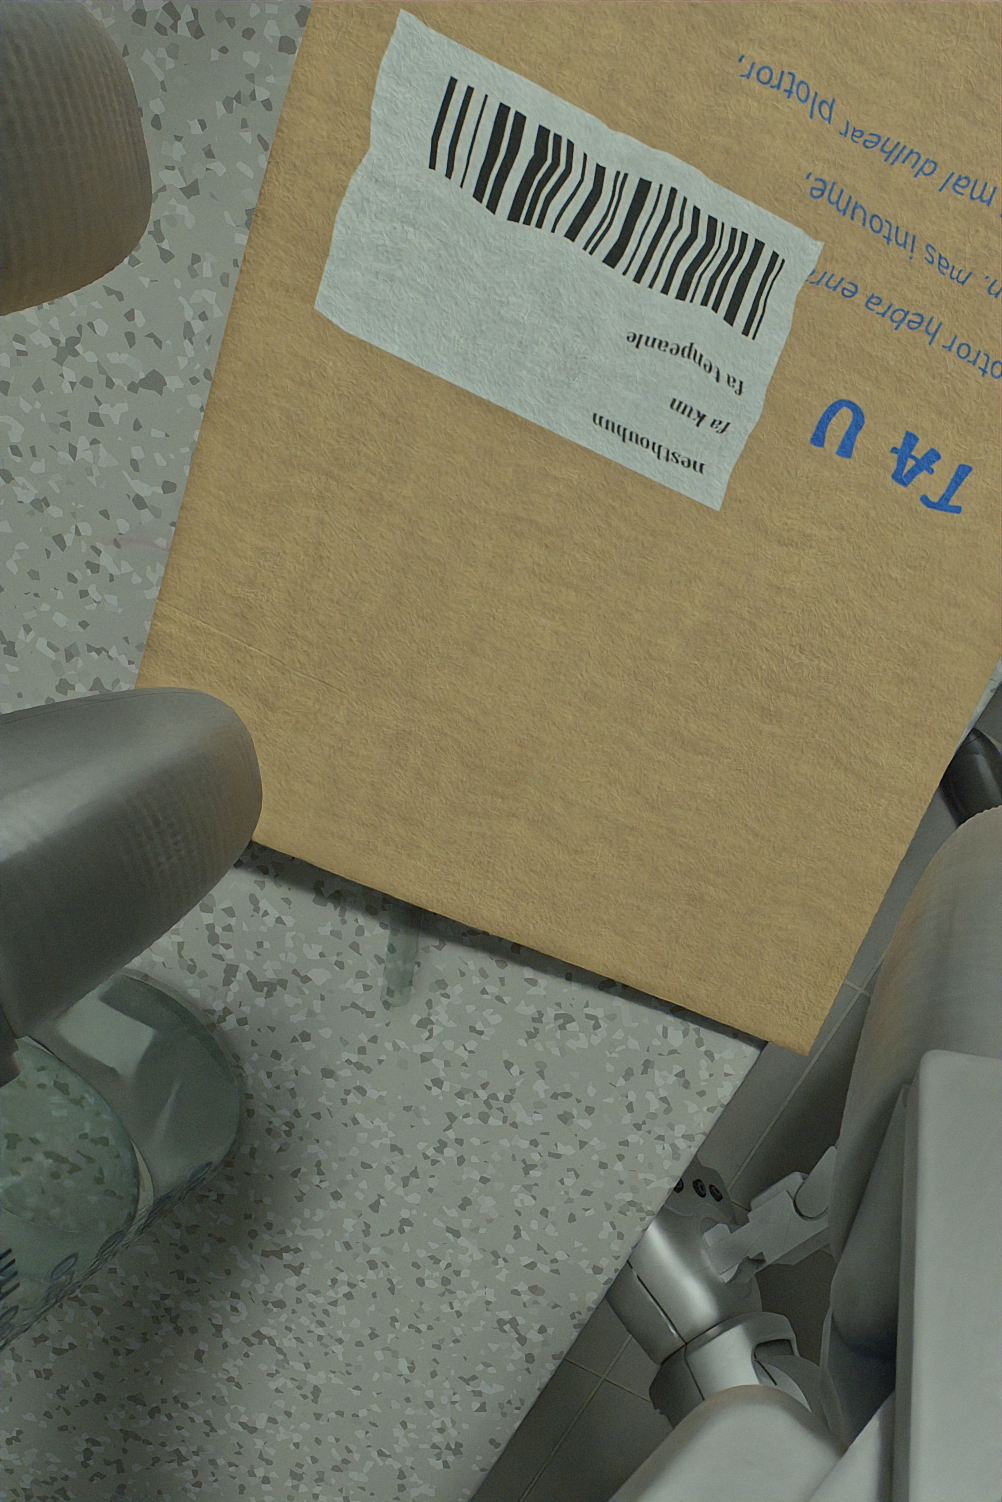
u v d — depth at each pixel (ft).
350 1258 0.817
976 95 0.579
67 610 0.679
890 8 0.568
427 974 0.748
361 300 0.591
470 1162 0.791
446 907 0.700
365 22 0.556
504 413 0.612
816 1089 4.090
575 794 0.684
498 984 0.750
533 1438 4.586
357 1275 0.821
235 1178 0.797
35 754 0.285
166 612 0.638
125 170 0.235
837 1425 0.191
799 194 0.590
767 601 0.654
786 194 0.589
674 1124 0.780
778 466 0.631
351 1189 0.799
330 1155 0.791
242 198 0.612
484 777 0.676
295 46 0.590
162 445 0.650
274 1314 0.832
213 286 0.625
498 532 0.632
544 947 0.715
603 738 0.674
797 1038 0.745
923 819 3.780
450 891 0.697
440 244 0.585
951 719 0.679
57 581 0.674
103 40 0.226
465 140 0.571
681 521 0.637
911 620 0.660
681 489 0.631
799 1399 1.242
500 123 0.568
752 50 0.570
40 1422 0.865
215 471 0.615
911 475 0.635
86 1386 0.854
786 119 0.579
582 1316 0.830
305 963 0.747
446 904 0.700
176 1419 0.863
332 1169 0.794
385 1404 0.856
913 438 0.629
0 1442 0.871
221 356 0.597
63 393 0.642
